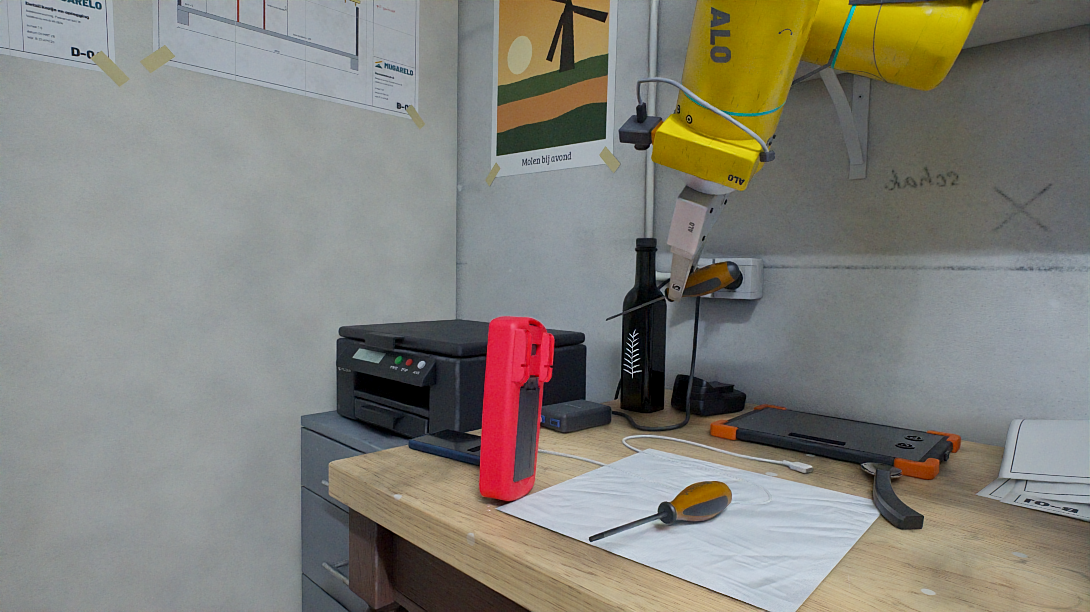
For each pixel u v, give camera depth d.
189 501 1.275
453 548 0.563
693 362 0.994
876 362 0.969
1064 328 0.808
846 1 0.539
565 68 1.410
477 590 0.601
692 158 0.582
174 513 1.257
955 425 0.897
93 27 1.123
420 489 0.650
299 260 1.411
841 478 0.706
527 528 0.557
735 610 0.427
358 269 1.515
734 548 0.518
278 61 1.355
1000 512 0.612
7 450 1.069
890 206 0.949
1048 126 0.814
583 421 0.898
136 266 1.189
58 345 1.111
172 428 1.246
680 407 1.021
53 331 1.105
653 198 1.247
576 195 1.399
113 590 1.189
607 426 0.925
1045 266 0.820
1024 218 0.834
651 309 1.003
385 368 1.180
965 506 0.626
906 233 0.935
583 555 0.506
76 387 1.133
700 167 0.584
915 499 0.644
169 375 1.238
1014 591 0.459
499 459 0.593
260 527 1.379
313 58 1.409
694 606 0.431
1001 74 0.848
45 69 1.079
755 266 1.072
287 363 1.403
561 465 0.737
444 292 1.698
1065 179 0.804
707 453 0.795
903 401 0.944
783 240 1.068
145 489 1.218
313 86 1.413
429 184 1.647
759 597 0.441
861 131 0.971
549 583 0.476
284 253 1.386
